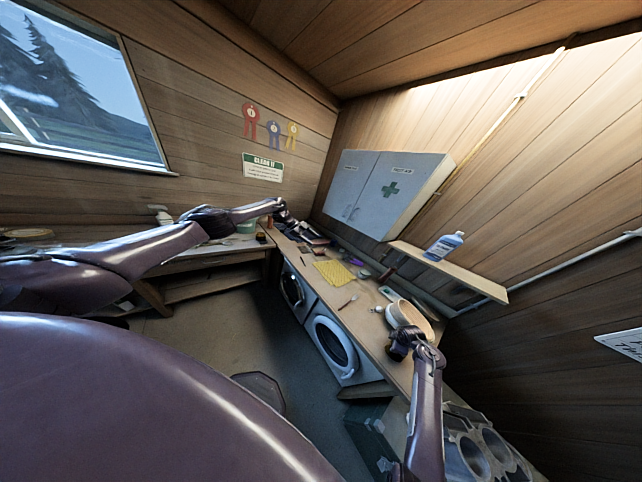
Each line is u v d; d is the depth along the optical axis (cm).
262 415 6.7
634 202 45.1
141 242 20.6
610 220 48.3
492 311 74.6
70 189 78.5
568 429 63.4
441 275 89.0
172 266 89.0
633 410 51.6
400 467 23.0
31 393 5.6
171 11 61.6
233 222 39.3
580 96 48.3
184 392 6.5
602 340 53.0
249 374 82.1
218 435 5.7
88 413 5.5
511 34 50.6
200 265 99.2
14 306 11.2
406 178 73.7
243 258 116.2
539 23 46.3
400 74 78.9
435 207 84.7
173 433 5.5
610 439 56.2
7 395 5.4
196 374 7.3
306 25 65.6
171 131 83.3
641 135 42.8
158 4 59.4
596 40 44.8
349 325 68.5
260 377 82.0
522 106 56.7
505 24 48.5
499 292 63.0
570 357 59.5
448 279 86.6
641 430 51.2
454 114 71.4
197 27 66.9
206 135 91.8
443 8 48.5
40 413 5.3
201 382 7.0
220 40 72.2
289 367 105.7
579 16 42.7
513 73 56.9
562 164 52.8
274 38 76.6
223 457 5.3
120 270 17.6
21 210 74.9
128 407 5.8
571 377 60.2
